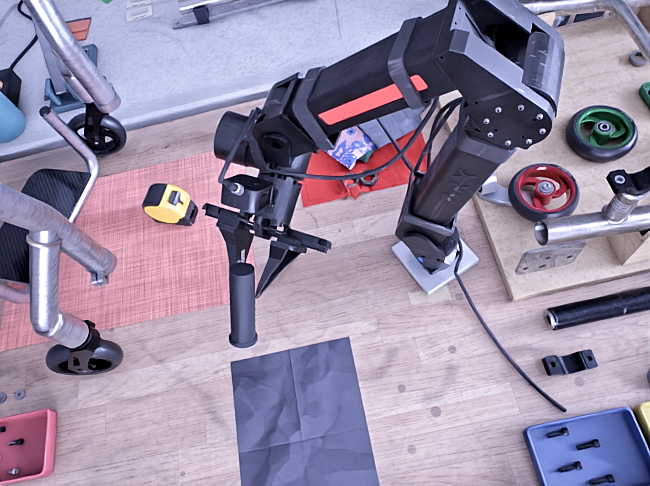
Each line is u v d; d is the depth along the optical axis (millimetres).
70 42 647
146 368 744
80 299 813
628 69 834
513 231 735
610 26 882
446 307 718
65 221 537
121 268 827
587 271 692
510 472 613
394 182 823
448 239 670
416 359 692
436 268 721
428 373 681
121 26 1113
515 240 729
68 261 850
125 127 986
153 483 670
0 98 948
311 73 502
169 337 761
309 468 649
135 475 678
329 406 680
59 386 752
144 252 835
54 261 540
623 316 676
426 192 560
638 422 617
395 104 444
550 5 790
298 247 601
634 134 746
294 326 739
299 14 1043
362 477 635
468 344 690
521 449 623
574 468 596
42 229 512
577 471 601
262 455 665
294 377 705
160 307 785
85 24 1130
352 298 745
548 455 613
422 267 737
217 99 969
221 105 979
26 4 604
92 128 894
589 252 704
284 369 712
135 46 1076
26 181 948
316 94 479
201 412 703
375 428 659
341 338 720
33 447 713
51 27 624
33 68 1094
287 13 1050
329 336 725
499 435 634
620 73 833
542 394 643
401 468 634
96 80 703
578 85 835
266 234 621
